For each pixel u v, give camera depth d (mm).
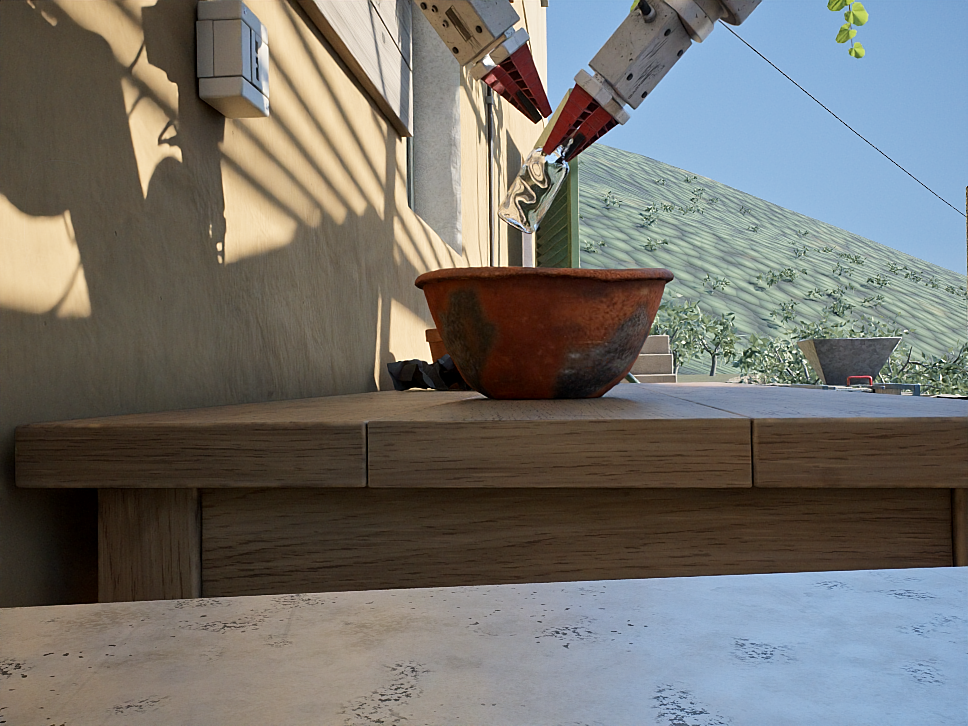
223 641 215
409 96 1608
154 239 695
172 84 731
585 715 165
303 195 1059
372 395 1100
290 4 1025
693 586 263
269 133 949
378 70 1365
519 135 4771
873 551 484
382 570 514
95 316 610
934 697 173
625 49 764
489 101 3081
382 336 1466
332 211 1181
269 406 742
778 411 524
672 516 496
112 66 640
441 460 474
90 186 608
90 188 608
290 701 175
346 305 1244
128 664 199
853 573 278
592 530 501
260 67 806
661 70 808
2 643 218
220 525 525
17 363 526
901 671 188
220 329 815
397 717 166
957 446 446
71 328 581
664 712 166
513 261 4222
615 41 767
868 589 258
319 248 1119
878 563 484
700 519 494
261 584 522
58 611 246
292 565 520
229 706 173
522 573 505
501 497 507
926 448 447
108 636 221
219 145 821
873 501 484
